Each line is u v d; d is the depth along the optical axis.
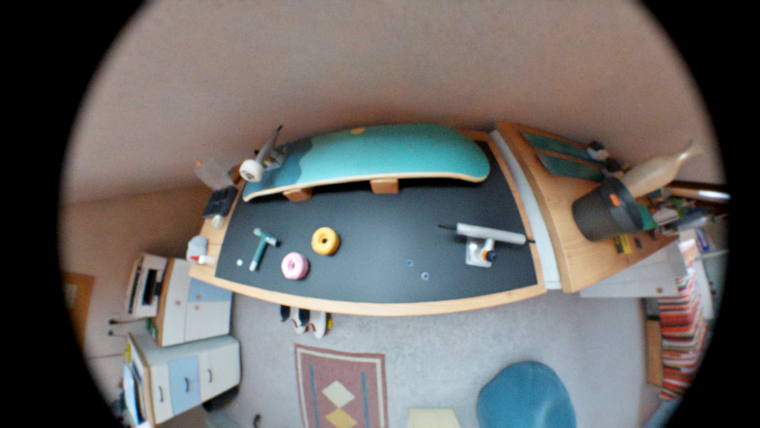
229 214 0.352
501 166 0.347
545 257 0.265
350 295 0.247
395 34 0.135
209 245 0.313
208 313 0.596
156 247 0.427
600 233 0.170
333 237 0.261
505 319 0.759
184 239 0.672
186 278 0.495
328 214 0.313
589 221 0.188
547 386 0.350
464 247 0.267
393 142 0.301
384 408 0.586
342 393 0.633
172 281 0.397
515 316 0.756
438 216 0.295
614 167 0.210
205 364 0.390
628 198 0.128
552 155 0.316
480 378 0.624
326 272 0.265
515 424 0.271
